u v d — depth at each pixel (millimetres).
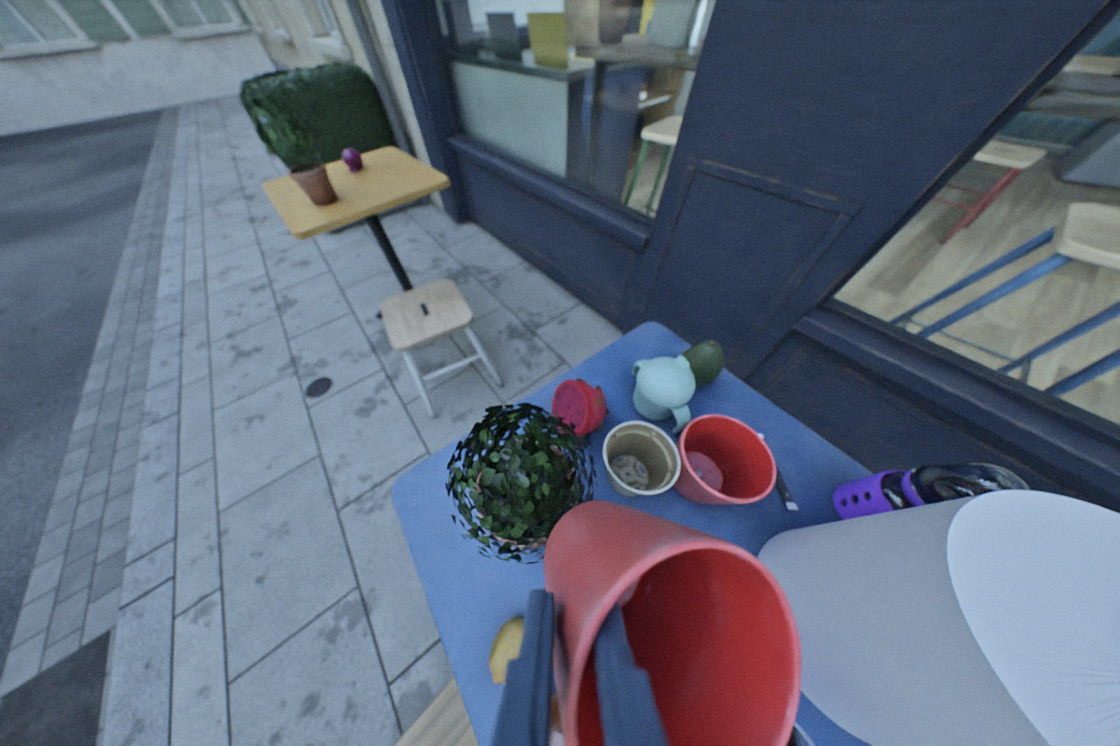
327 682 836
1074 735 135
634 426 381
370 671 845
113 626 939
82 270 2289
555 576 146
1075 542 179
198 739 784
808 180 693
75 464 1289
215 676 856
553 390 513
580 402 409
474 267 2040
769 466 329
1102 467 557
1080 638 154
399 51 1737
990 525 186
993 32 446
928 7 475
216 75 6225
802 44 596
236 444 1307
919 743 193
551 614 111
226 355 1646
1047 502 192
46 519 1153
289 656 874
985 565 174
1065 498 193
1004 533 183
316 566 1009
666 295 1208
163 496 1181
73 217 2918
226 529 1096
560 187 1424
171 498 1174
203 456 1280
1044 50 425
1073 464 583
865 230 661
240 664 869
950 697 167
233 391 1489
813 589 259
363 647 877
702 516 383
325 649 879
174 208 2917
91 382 1577
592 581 115
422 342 1026
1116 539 178
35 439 1377
